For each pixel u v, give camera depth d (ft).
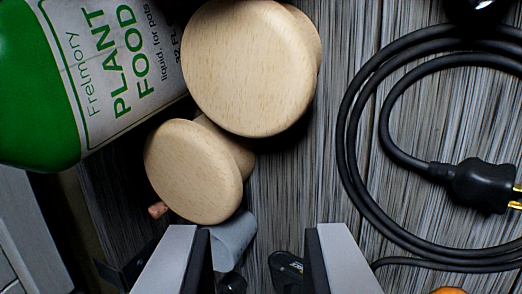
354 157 0.990
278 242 1.299
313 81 0.785
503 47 0.694
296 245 1.264
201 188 1.047
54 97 0.684
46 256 1.320
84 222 1.563
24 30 0.630
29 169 0.718
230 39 0.790
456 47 0.763
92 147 0.799
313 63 0.773
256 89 0.815
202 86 0.885
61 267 1.391
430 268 1.022
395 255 1.088
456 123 0.836
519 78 0.722
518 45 0.685
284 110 0.811
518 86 0.730
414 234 1.024
